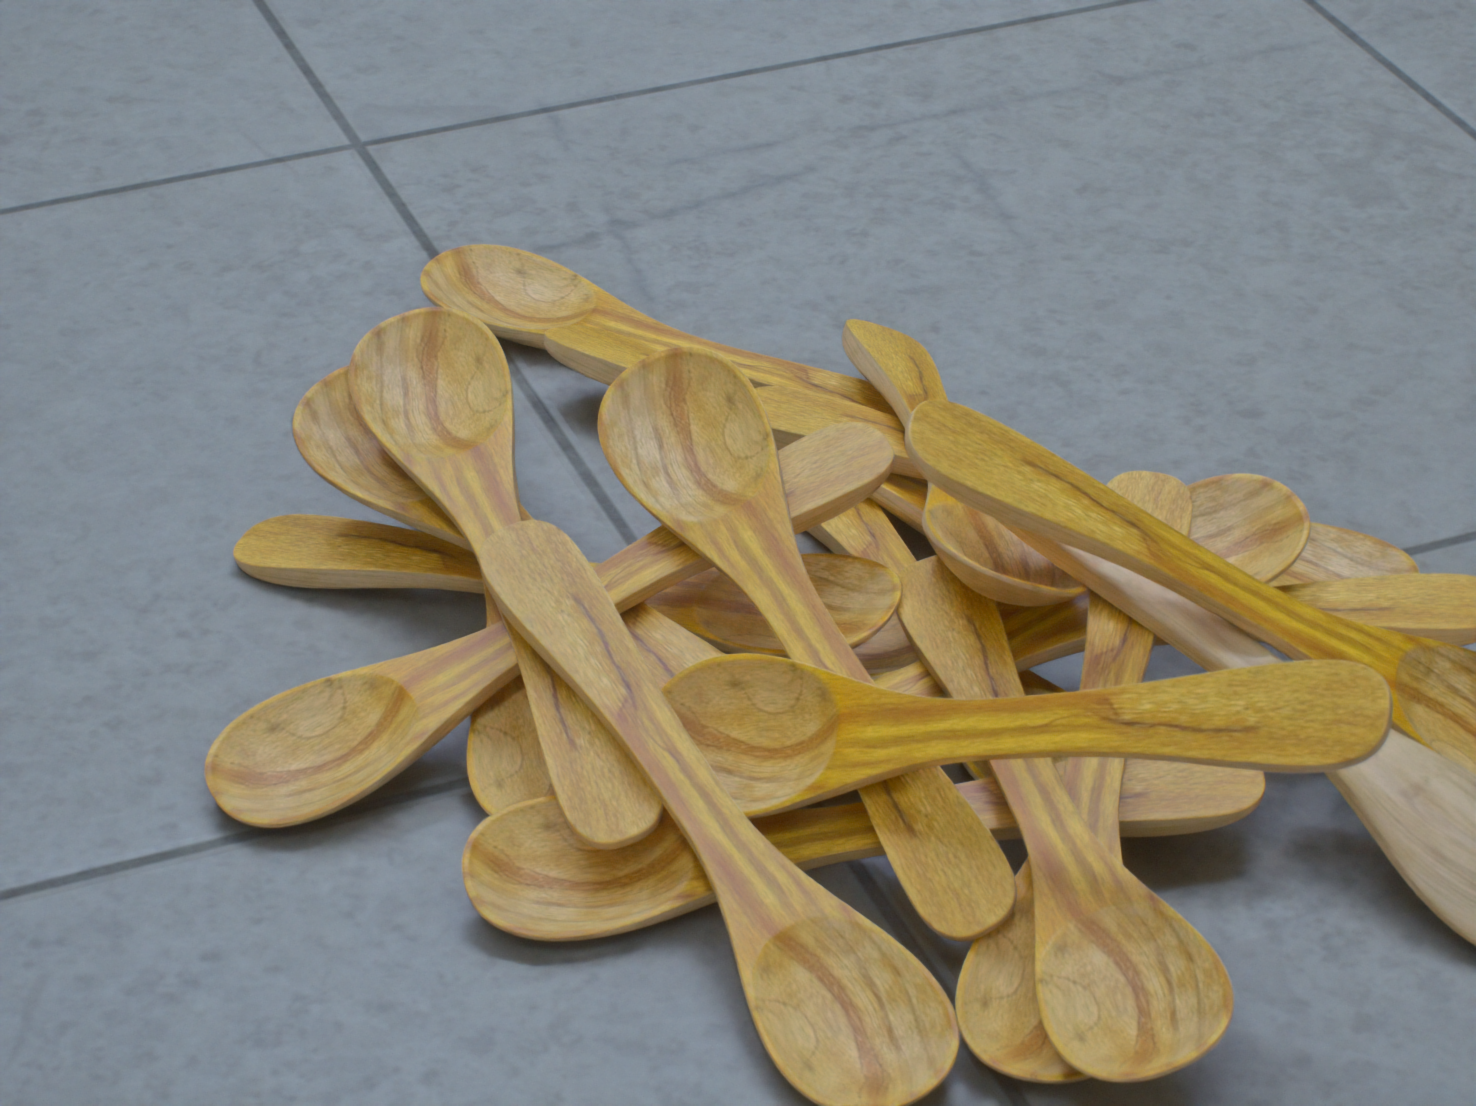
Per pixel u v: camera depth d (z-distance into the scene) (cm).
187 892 80.3
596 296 99.8
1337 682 72.3
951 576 84.6
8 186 107.0
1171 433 95.6
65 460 94.8
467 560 88.2
